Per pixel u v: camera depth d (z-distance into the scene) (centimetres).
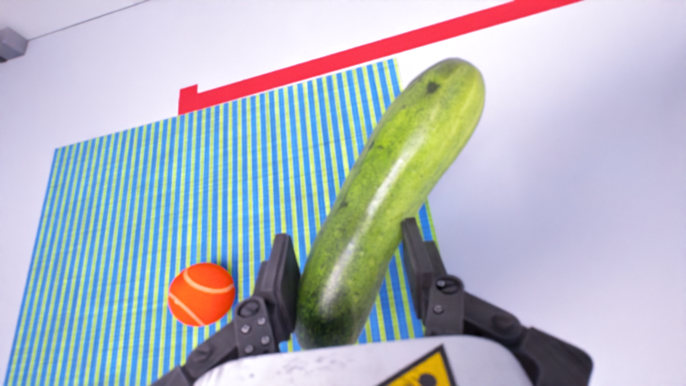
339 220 16.8
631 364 29.4
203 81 52.5
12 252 49.7
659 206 32.9
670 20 38.9
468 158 38.8
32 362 42.6
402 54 45.8
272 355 10.8
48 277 46.4
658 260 31.5
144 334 40.4
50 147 55.4
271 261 15.4
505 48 42.5
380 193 16.6
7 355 44.0
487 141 39.0
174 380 12.1
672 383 28.4
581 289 32.1
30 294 46.2
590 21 41.1
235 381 10.2
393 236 17.0
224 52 53.6
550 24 42.2
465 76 17.4
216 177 45.7
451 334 11.4
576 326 31.2
